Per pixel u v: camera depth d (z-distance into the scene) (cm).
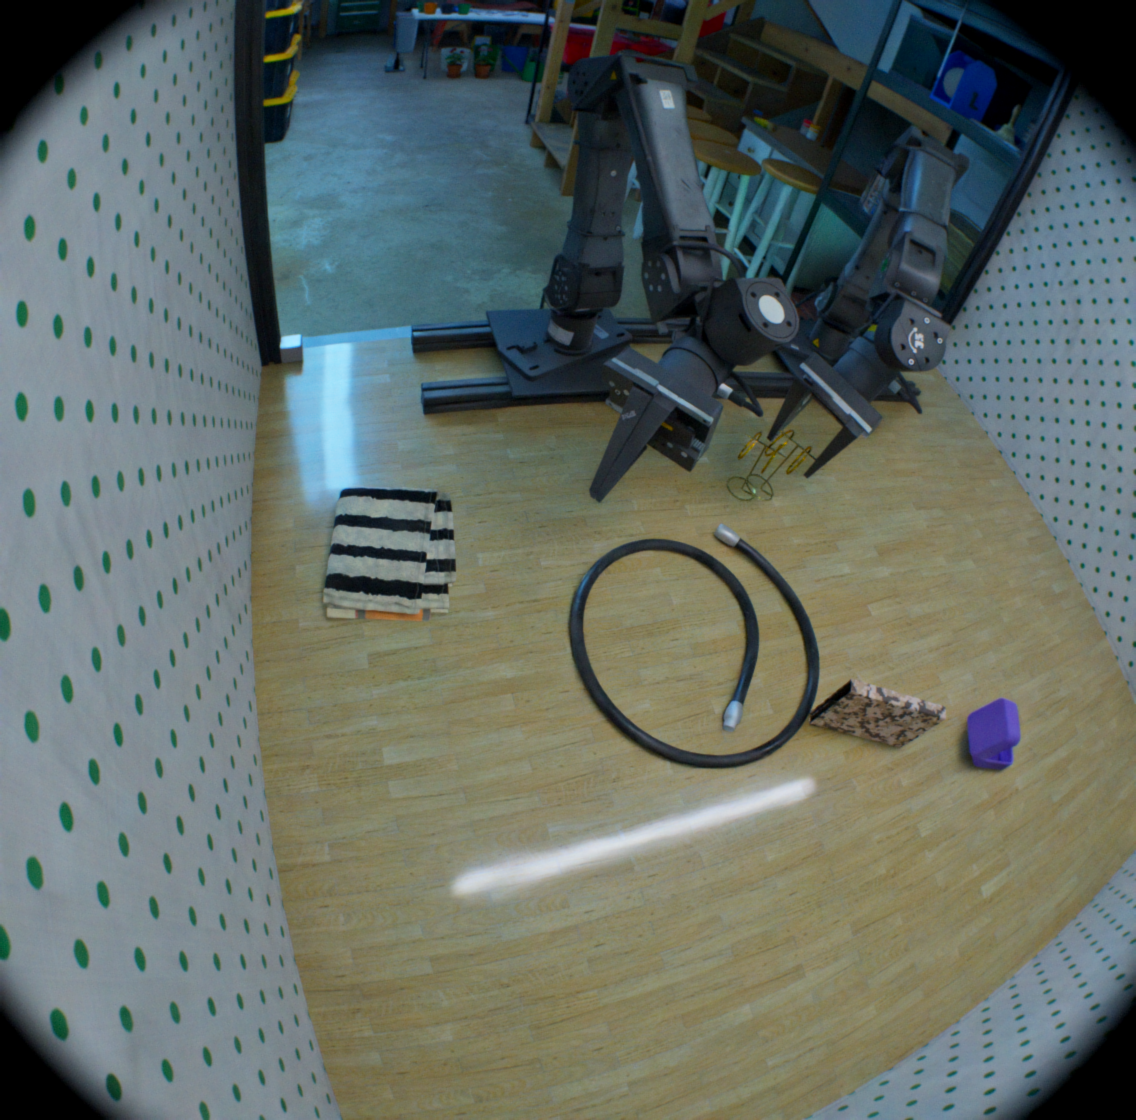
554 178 334.7
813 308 252.8
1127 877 51.6
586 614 66.1
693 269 54.1
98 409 23.8
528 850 52.0
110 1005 13.8
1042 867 56.4
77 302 20.2
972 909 53.0
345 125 362.3
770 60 290.5
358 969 43.4
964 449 97.9
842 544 78.2
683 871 52.9
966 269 94.9
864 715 59.0
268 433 72.2
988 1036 37.3
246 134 50.6
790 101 284.4
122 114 20.3
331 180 301.0
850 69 248.1
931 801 60.0
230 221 53.2
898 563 78.5
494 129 380.3
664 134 50.2
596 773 57.0
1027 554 86.4
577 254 68.4
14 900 11.0
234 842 36.9
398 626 61.6
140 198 26.2
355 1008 41.4
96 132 18.0
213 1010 22.7
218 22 32.7
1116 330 68.4
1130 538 74.1
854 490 84.5
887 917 52.1
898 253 55.4
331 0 585.1
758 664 66.2
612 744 58.8
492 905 48.8
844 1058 43.2
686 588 70.0
